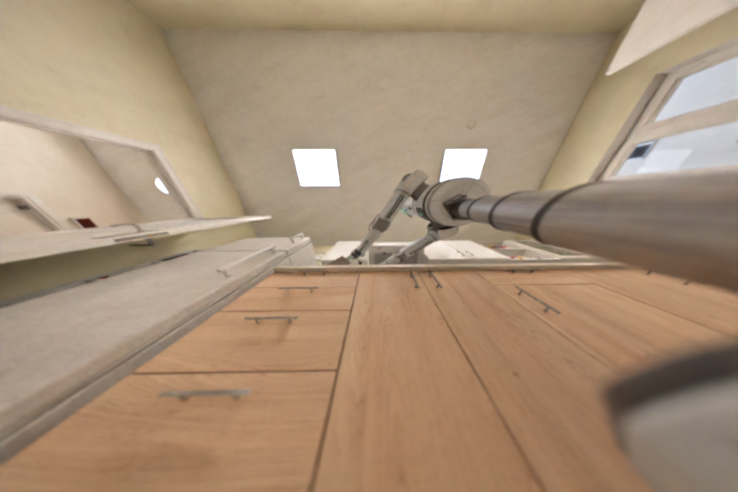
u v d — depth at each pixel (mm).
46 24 975
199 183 1808
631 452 78
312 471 203
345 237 2697
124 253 1263
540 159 2127
